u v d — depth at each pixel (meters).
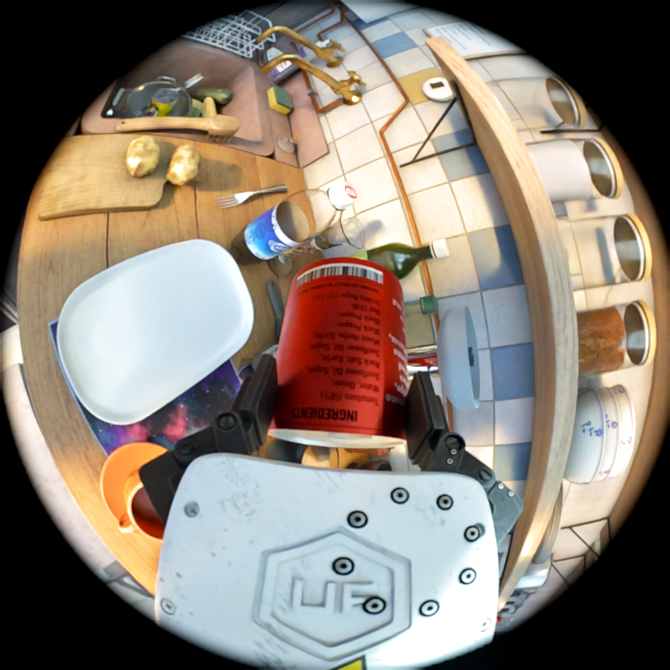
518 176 0.172
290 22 0.389
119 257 0.244
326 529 0.055
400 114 0.411
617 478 0.258
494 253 0.399
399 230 0.491
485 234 0.399
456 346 0.214
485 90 0.150
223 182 0.388
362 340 0.141
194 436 0.093
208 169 0.360
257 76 0.451
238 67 0.415
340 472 0.070
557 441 0.195
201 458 0.068
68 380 0.173
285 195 0.520
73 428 0.167
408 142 0.425
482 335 0.444
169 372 0.290
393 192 0.476
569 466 0.228
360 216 0.530
